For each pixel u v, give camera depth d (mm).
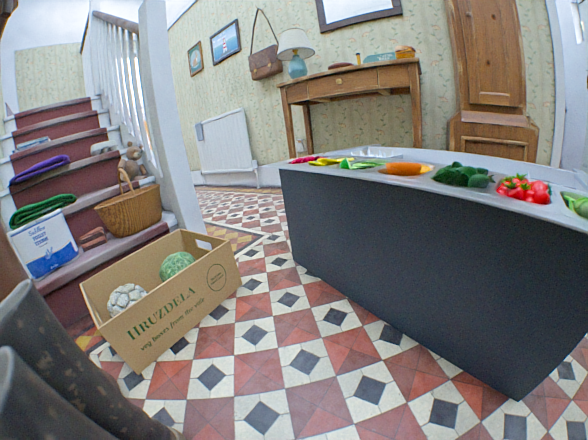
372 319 490
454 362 320
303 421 291
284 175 638
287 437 265
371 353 403
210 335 499
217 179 2366
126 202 669
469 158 520
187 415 300
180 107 2296
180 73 2055
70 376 115
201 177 2547
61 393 100
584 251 116
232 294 649
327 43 1146
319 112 1413
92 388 134
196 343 475
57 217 502
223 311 581
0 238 152
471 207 242
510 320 215
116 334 341
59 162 678
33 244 425
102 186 902
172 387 356
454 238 278
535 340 178
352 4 922
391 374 347
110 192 768
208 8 1457
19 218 454
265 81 1532
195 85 1994
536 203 178
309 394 340
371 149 831
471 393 255
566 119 1149
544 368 160
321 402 321
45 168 597
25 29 694
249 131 1844
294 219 680
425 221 315
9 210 502
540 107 610
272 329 507
